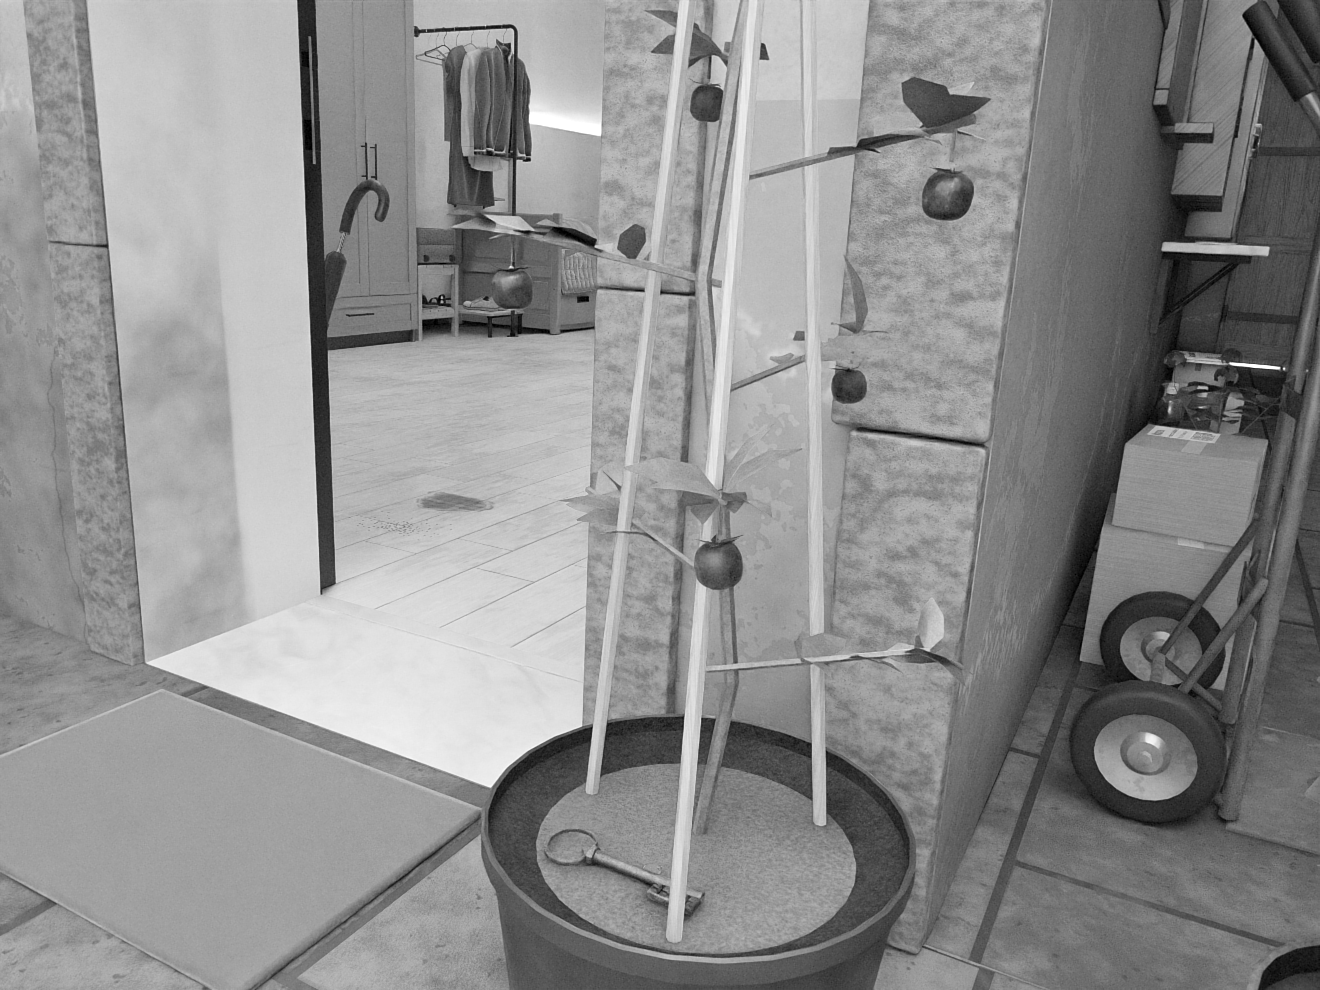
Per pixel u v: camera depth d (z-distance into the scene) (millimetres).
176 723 1541
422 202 7146
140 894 1156
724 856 838
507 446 3575
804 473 1104
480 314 6808
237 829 1286
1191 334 7391
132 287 1624
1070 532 1975
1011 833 1379
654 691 1227
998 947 1152
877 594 1060
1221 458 1818
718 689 1212
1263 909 1244
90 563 1733
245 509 1894
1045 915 1211
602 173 1118
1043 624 1790
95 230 1556
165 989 1032
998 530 1131
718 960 675
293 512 1999
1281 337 7165
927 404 995
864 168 978
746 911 772
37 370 1734
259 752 1470
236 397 1835
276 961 1064
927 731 1065
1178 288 5616
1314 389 1260
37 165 1622
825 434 1083
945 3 914
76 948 1083
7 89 1619
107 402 1621
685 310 1105
